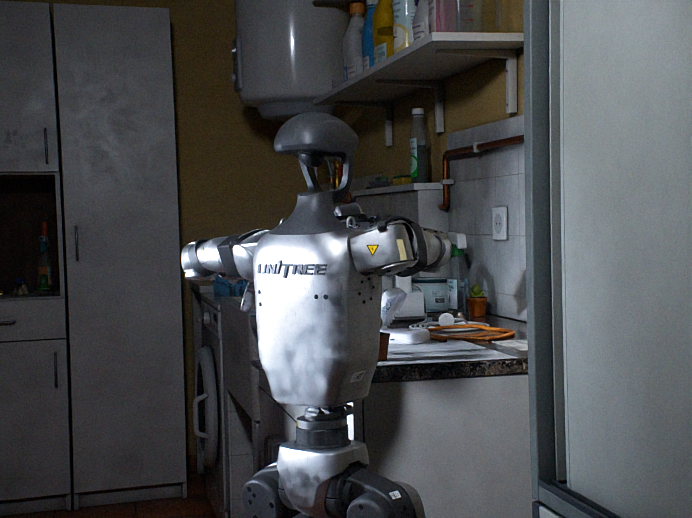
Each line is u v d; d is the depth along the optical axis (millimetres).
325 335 1676
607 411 1351
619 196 1298
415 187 3029
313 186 1795
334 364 1674
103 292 4229
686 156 1155
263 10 3807
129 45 4213
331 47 3844
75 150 4180
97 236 4214
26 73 4126
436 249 1766
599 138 1343
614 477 1342
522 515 1942
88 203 4200
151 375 4288
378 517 1663
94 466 4251
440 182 3014
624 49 1277
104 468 4261
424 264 1698
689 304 1159
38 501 4255
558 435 1512
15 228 4565
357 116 4093
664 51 1192
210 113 4776
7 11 4102
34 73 4133
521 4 2533
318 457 1715
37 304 4171
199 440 4084
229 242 1837
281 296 1721
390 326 2522
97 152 4200
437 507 1901
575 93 1404
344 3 3899
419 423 1886
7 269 4564
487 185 2753
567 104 1428
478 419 1913
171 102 4261
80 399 4226
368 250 1656
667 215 1195
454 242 2796
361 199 3674
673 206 1182
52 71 4148
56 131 4161
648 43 1225
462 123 2949
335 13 3854
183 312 4785
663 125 1197
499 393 1921
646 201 1237
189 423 4814
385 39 3045
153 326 4282
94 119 4192
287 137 1700
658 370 1227
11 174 4147
